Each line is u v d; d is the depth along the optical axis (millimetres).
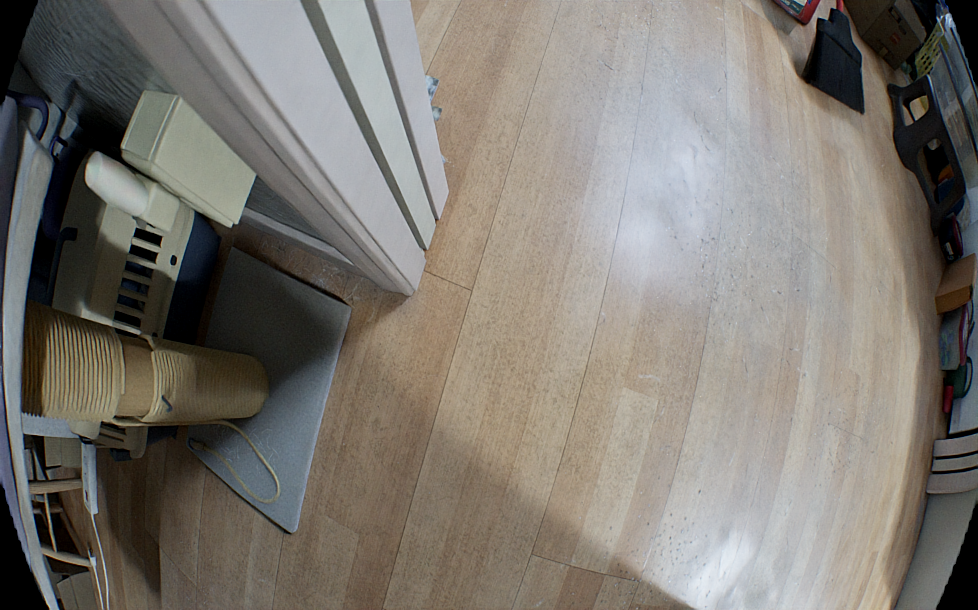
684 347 565
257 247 588
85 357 175
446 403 552
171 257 444
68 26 84
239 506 517
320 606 493
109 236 313
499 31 655
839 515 501
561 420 548
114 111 268
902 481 494
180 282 479
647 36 661
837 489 512
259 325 545
